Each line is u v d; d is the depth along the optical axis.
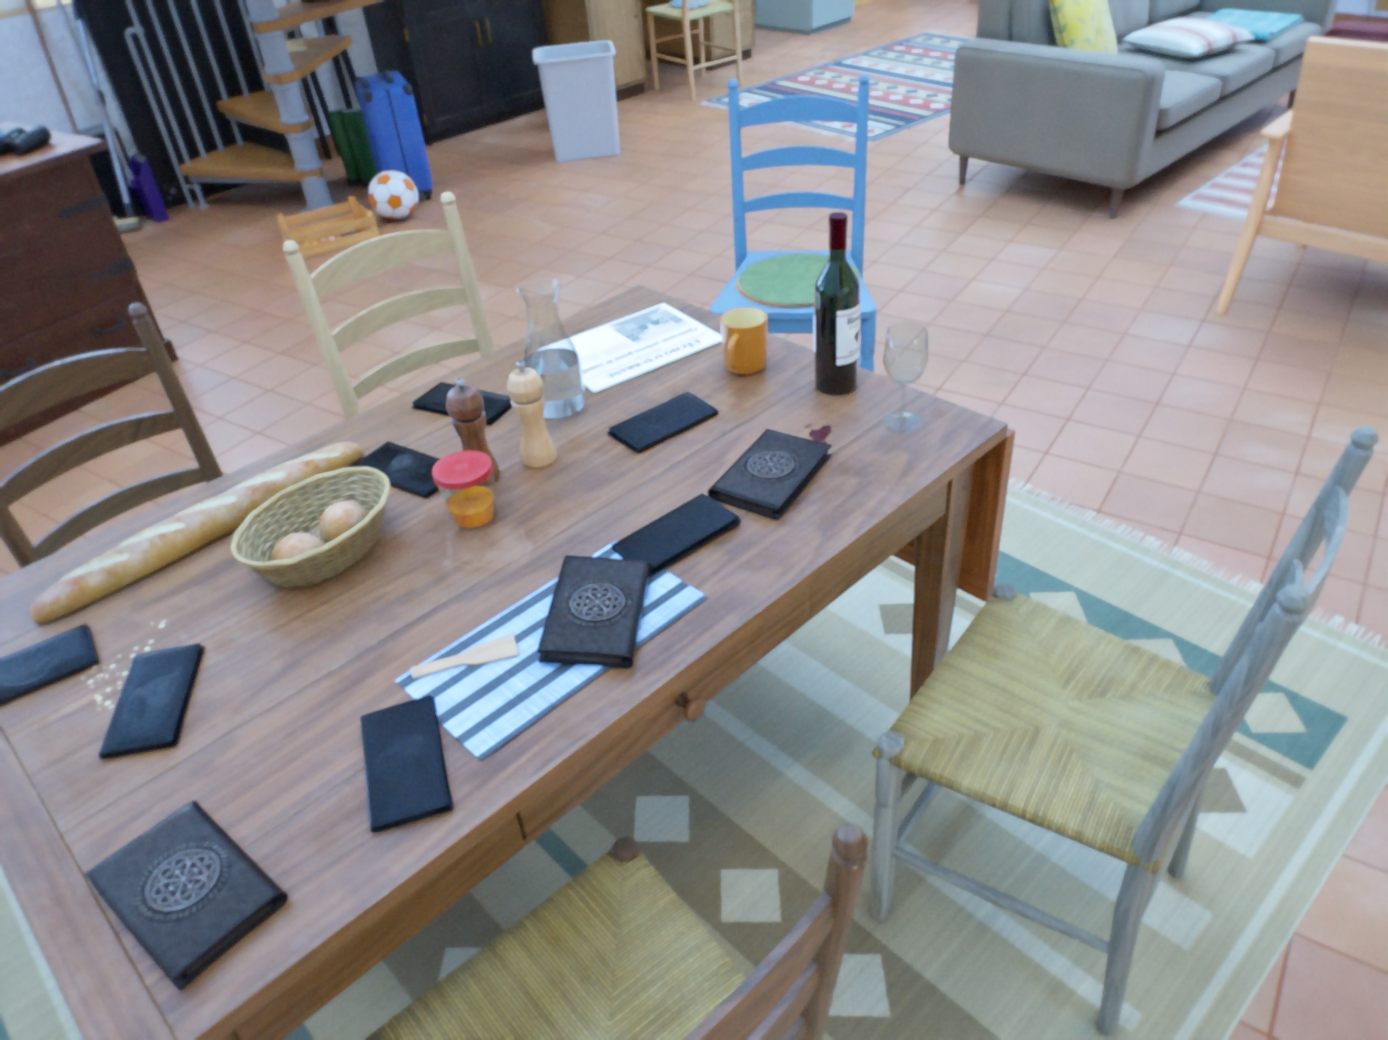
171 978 0.931
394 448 1.659
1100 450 2.834
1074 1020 1.593
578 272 4.087
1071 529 2.561
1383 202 3.067
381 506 1.432
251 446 3.179
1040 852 1.834
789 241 4.189
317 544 1.418
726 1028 0.773
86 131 4.766
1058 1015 1.601
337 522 1.449
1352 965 1.634
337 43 4.925
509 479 1.584
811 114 2.760
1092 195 4.356
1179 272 3.698
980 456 1.586
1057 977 1.649
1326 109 3.019
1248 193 4.241
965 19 7.182
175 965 0.941
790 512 1.464
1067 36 4.098
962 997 1.634
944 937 1.718
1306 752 1.967
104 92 4.805
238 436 3.234
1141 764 1.433
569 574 1.341
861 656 2.258
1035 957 1.679
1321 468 2.695
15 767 1.178
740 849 1.884
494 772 1.122
